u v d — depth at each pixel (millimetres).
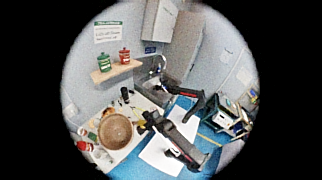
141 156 400
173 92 549
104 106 568
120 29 321
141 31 471
